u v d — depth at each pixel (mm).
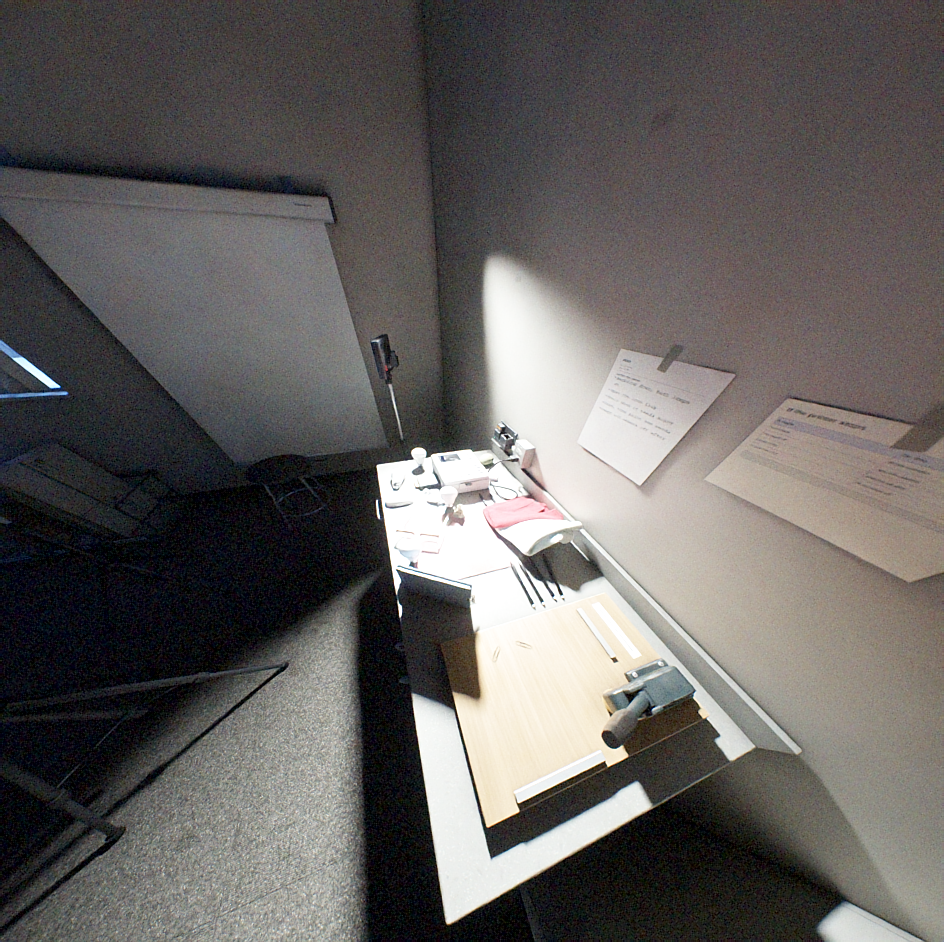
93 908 695
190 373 1377
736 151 306
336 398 1689
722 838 574
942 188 209
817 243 270
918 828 308
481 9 624
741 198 312
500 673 510
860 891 374
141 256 1048
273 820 814
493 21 599
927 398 237
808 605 348
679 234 377
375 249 1272
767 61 271
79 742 949
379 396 1834
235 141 957
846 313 265
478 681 499
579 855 680
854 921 366
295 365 1485
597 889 563
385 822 814
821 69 244
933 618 263
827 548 319
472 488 990
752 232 310
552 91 506
